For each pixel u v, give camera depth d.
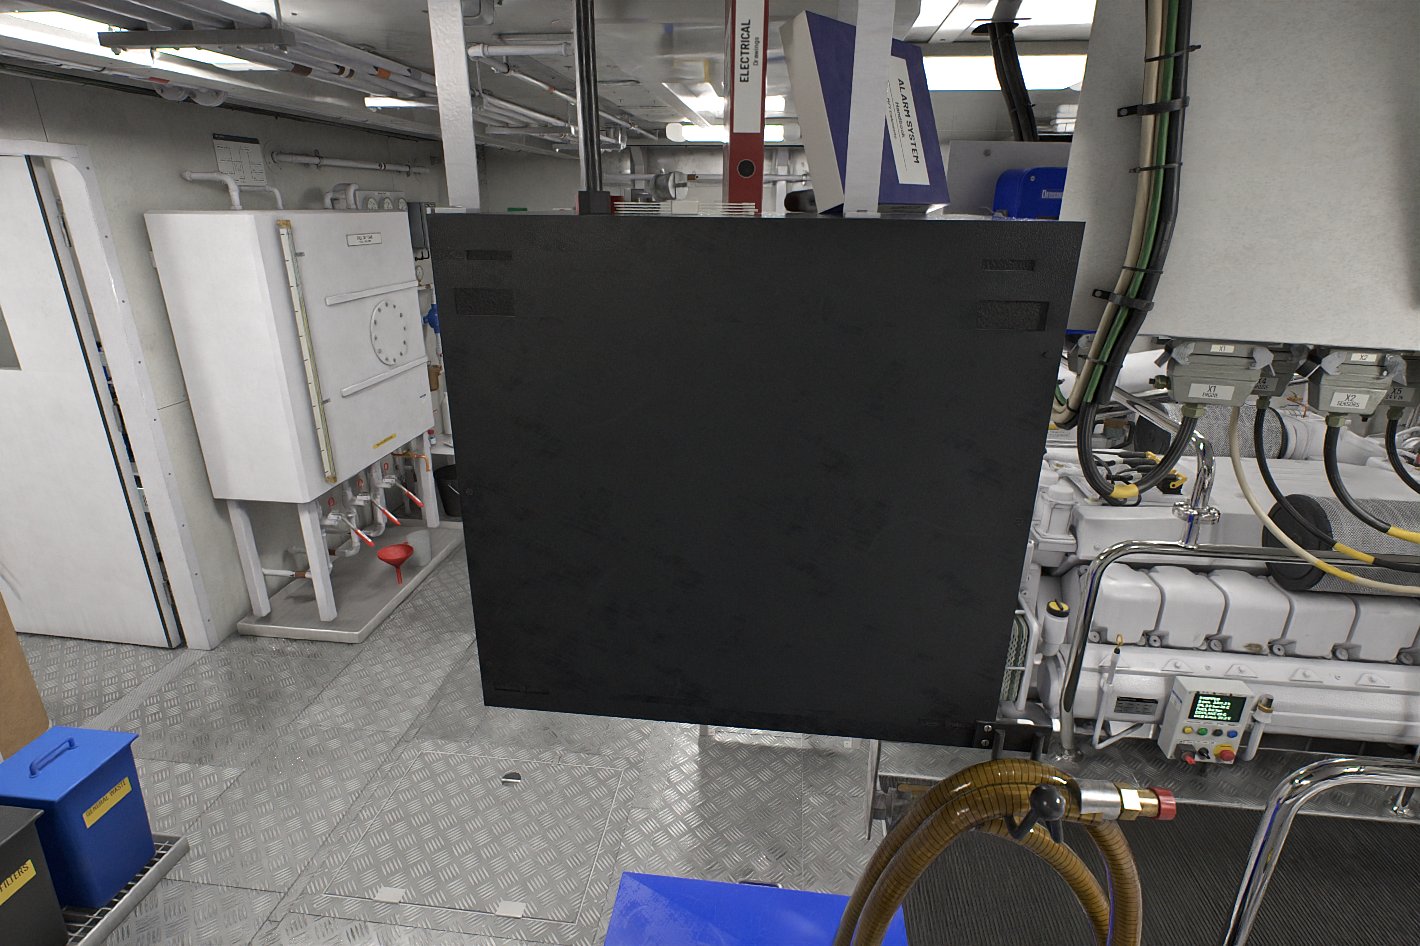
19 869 1.689
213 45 1.256
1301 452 3.214
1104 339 1.159
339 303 3.094
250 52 1.508
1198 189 1.087
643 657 0.816
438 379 4.626
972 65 1.886
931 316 0.652
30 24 1.416
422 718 2.698
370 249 3.300
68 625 3.131
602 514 0.759
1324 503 2.320
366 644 3.144
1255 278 1.099
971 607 0.747
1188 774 2.469
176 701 2.776
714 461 0.724
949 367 0.666
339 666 2.994
